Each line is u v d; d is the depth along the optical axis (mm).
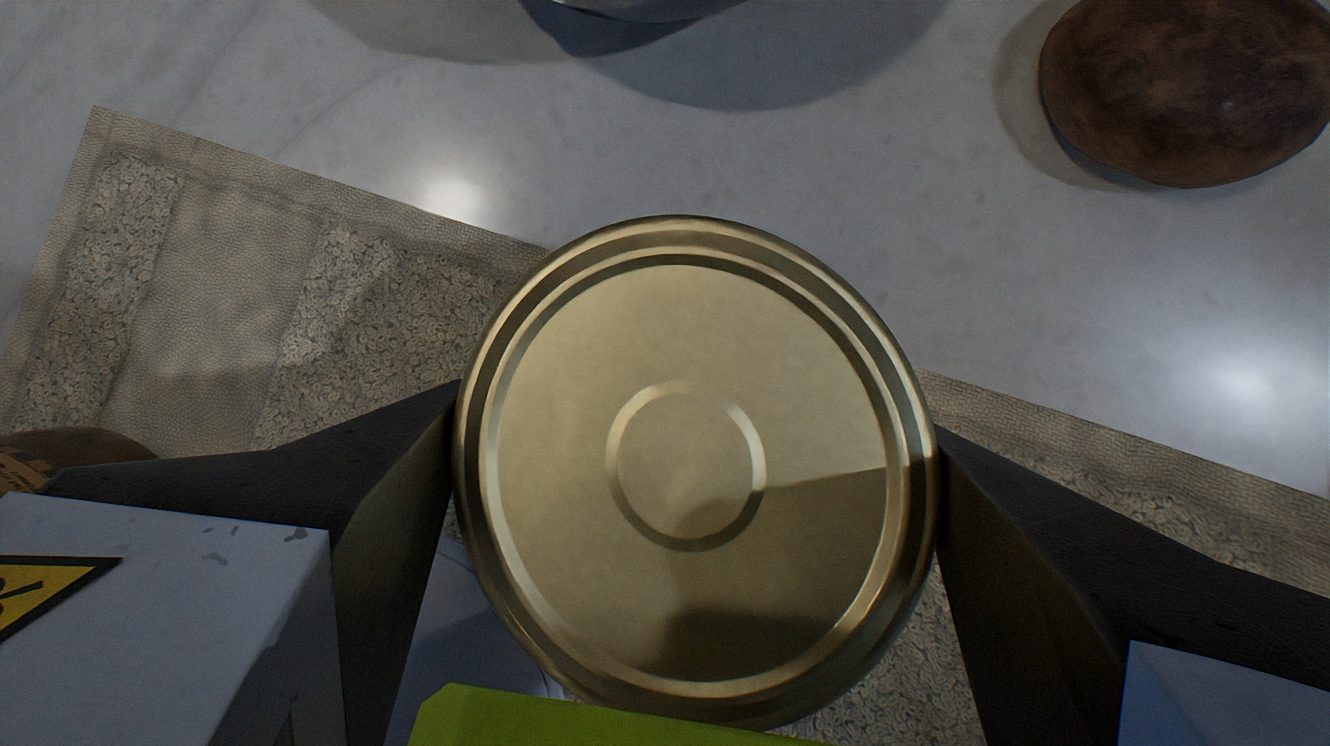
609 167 211
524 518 125
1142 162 175
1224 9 171
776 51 208
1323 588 172
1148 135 172
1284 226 185
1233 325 184
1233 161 170
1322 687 74
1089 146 182
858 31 206
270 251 217
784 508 120
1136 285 188
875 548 117
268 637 75
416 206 217
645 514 122
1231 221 187
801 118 205
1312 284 183
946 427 186
